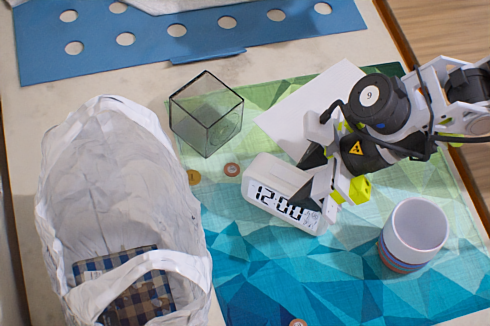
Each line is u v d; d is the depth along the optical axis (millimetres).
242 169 1146
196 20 1306
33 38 1262
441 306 1038
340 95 1237
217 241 1075
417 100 913
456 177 1165
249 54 1277
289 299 1032
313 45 1298
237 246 1073
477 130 903
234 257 1064
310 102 1225
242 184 1084
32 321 987
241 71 1255
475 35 1339
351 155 979
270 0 1346
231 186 1128
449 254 1086
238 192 1123
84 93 1209
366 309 1030
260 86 1238
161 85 1228
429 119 880
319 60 1280
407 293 1047
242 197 1119
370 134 932
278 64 1269
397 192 1141
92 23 1288
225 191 1123
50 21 1286
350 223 1105
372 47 1306
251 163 1073
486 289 1057
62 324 989
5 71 1225
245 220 1097
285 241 1082
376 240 1093
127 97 1210
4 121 1168
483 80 905
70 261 1042
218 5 1327
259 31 1301
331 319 1018
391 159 963
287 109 1214
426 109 890
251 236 1082
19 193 1097
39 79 1212
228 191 1123
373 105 881
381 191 1139
